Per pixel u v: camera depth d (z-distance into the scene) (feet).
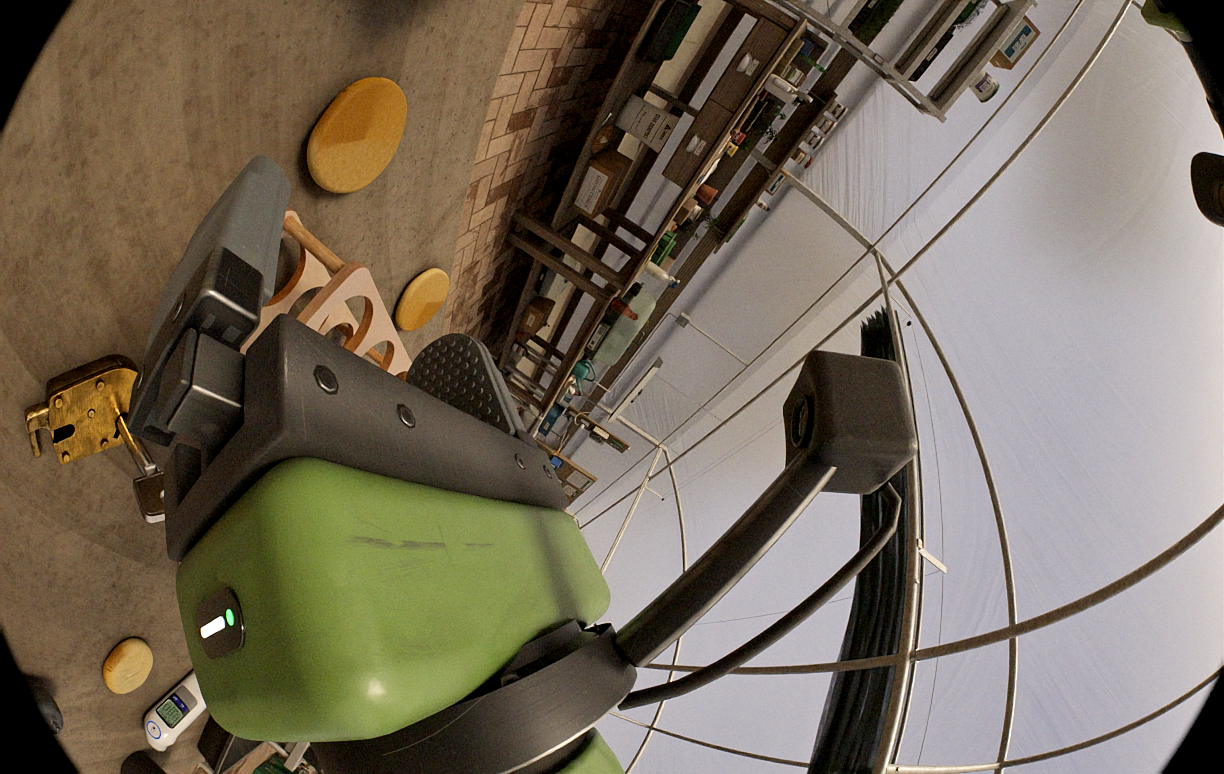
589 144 6.444
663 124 6.494
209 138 0.297
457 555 0.178
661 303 10.741
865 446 0.224
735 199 8.123
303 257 0.579
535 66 4.710
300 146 0.476
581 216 9.456
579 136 7.918
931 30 3.517
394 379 0.215
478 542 0.202
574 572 0.297
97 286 0.210
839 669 2.972
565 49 4.948
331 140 0.489
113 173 0.165
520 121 5.541
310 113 0.447
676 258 9.439
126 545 0.355
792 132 6.667
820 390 0.247
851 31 4.443
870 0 3.557
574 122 7.202
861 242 7.509
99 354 0.247
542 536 0.284
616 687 0.182
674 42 5.798
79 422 0.205
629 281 7.698
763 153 7.213
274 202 0.186
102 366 0.249
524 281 11.547
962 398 5.703
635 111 6.402
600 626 0.280
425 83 0.638
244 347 0.529
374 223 0.811
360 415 0.168
